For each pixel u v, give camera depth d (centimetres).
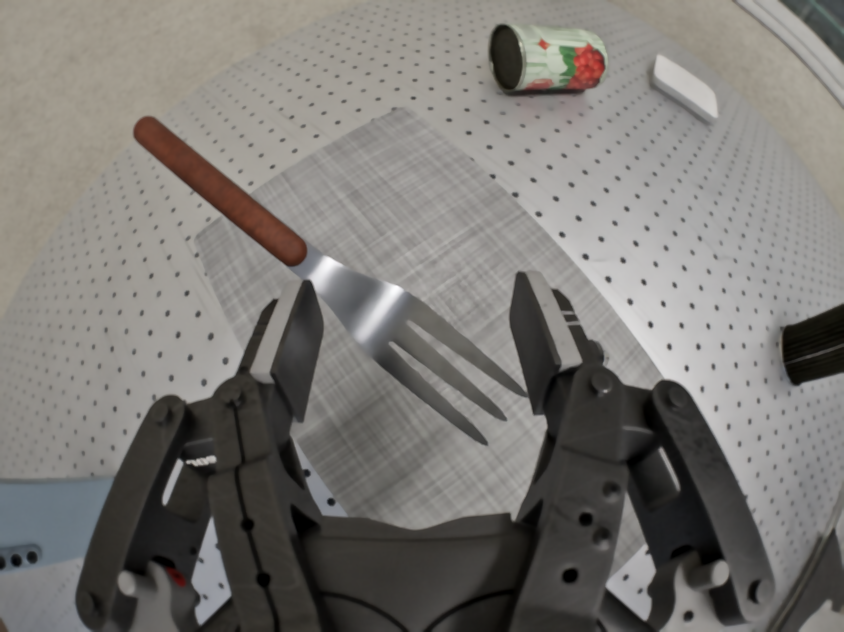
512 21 35.1
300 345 8.7
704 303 22.5
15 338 23.2
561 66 24.3
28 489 9.3
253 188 26.4
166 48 29.3
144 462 5.0
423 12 35.9
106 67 23.9
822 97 19.1
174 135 10.1
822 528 13.8
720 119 30.6
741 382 20.4
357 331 11.0
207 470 6.8
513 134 27.4
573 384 6.3
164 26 26.0
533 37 22.5
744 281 23.1
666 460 19.1
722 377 20.7
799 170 29.3
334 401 21.1
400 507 19.2
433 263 23.6
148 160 29.1
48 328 23.3
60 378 21.7
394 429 20.6
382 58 31.7
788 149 30.8
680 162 27.1
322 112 29.0
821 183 30.7
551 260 23.6
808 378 17.3
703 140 28.6
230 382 6.6
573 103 29.1
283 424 7.5
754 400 19.8
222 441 5.6
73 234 26.8
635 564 17.1
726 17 27.0
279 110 29.8
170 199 26.7
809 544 13.7
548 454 7.2
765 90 31.5
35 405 20.7
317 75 31.1
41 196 28.0
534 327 8.3
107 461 19.6
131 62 26.7
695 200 25.6
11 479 8.2
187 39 30.7
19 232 27.1
